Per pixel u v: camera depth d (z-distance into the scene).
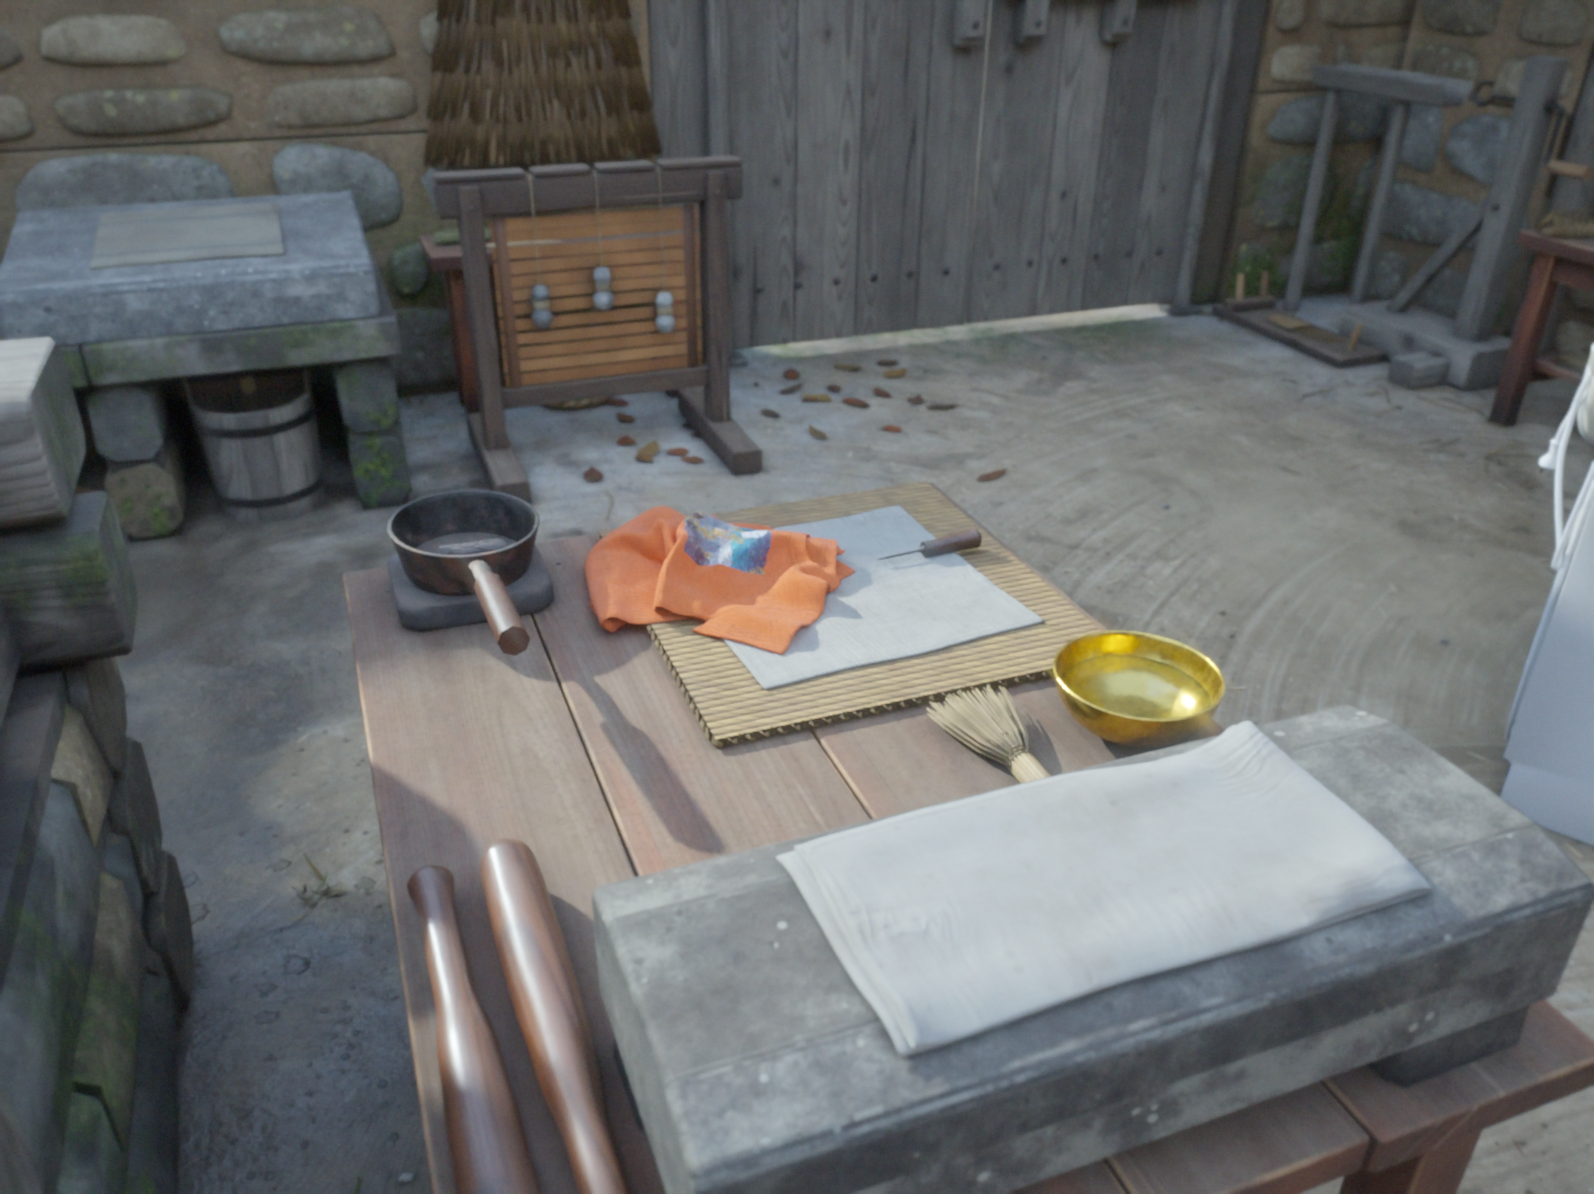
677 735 1.129
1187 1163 0.748
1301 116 3.650
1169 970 0.691
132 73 2.611
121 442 2.297
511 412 3.024
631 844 0.998
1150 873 0.744
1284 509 2.570
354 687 1.959
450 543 1.374
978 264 3.513
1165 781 0.819
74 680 1.162
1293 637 2.117
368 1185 1.199
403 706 1.166
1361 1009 0.726
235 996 1.404
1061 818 0.788
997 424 2.980
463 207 2.410
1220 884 0.737
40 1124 0.829
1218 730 1.143
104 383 2.213
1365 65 3.677
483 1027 0.787
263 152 2.751
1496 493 2.649
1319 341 3.472
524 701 1.175
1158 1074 0.679
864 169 3.266
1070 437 2.911
